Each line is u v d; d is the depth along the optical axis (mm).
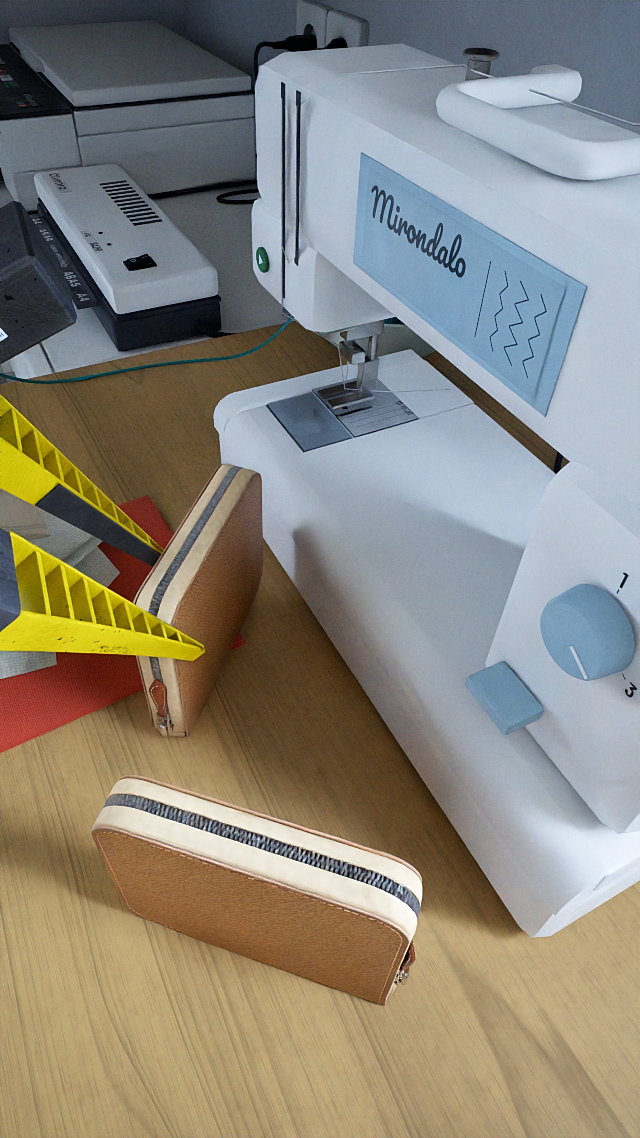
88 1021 298
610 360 212
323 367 664
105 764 379
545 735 292
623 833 282
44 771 375
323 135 315
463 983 312
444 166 257
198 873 255
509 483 433
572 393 230
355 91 308
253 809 364
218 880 254
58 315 206
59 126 889
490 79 276
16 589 228
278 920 265
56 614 252
